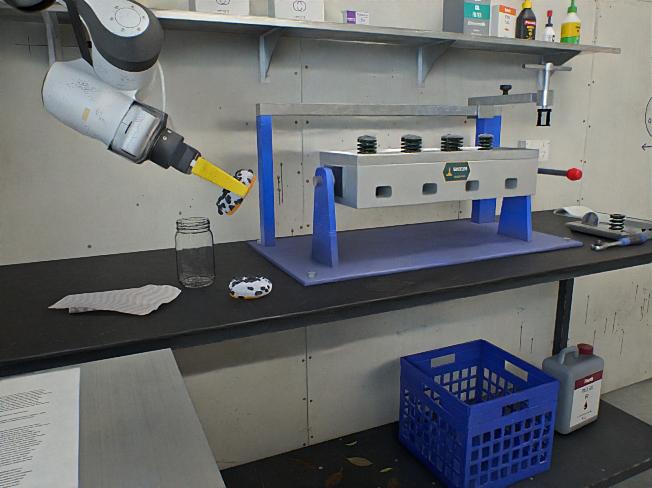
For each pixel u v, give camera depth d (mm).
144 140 748
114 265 1231
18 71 1181
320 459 1609
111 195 1321
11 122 1195
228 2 1199
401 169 1133
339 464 1584
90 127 764
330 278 1080
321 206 1177
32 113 1210
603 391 2382
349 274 1105
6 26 1153
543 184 1952
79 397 625
